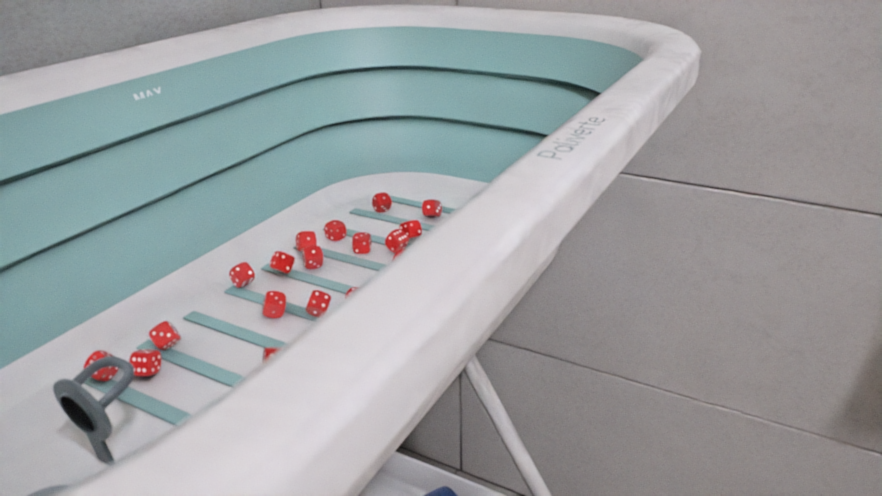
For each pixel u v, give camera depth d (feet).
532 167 1.038
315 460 0.534
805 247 2.488
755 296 2.658
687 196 2.623
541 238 0.920
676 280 2.793
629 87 1.447
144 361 1.517
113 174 1.795
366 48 2.525
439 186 2.511
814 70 2.236
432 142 2.538
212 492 0.482
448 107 2.493
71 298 1.679
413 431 4.025
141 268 1.842
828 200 2.381
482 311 0.783
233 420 0.549
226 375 1.540
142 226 1.848
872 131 2.228
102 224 1.769
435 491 2.618
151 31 2.335
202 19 2.514
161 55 1.952
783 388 2.763
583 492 3.556
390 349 0.637
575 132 1.180
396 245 2.023
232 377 1.534
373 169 2.554
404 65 2.534
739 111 2.401
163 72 1.957
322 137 2.456
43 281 1.624
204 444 0.525
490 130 2.442
